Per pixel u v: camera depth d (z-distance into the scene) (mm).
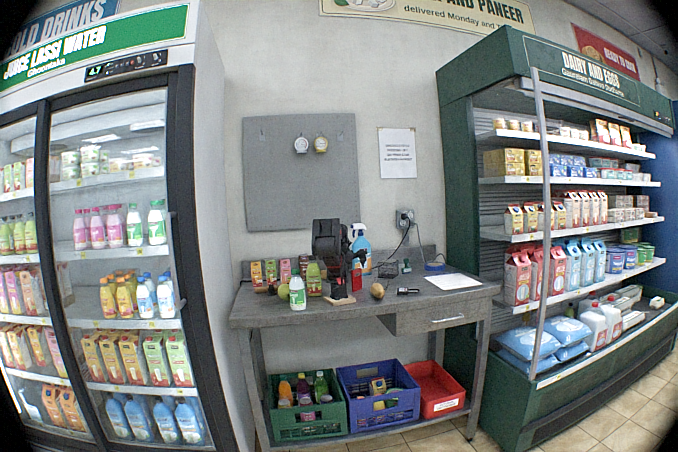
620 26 2173
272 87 1717
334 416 1331
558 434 1309
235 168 1721
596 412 1364
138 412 1063
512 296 1427
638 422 1108
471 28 1911
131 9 1468
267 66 1699
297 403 1613
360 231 1696
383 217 1905
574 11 2124
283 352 1860
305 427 1348
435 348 1961
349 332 1927
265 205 1746
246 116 1706
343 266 1290
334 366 1929
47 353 1043
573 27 2115
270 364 1850
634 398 1325
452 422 1656
